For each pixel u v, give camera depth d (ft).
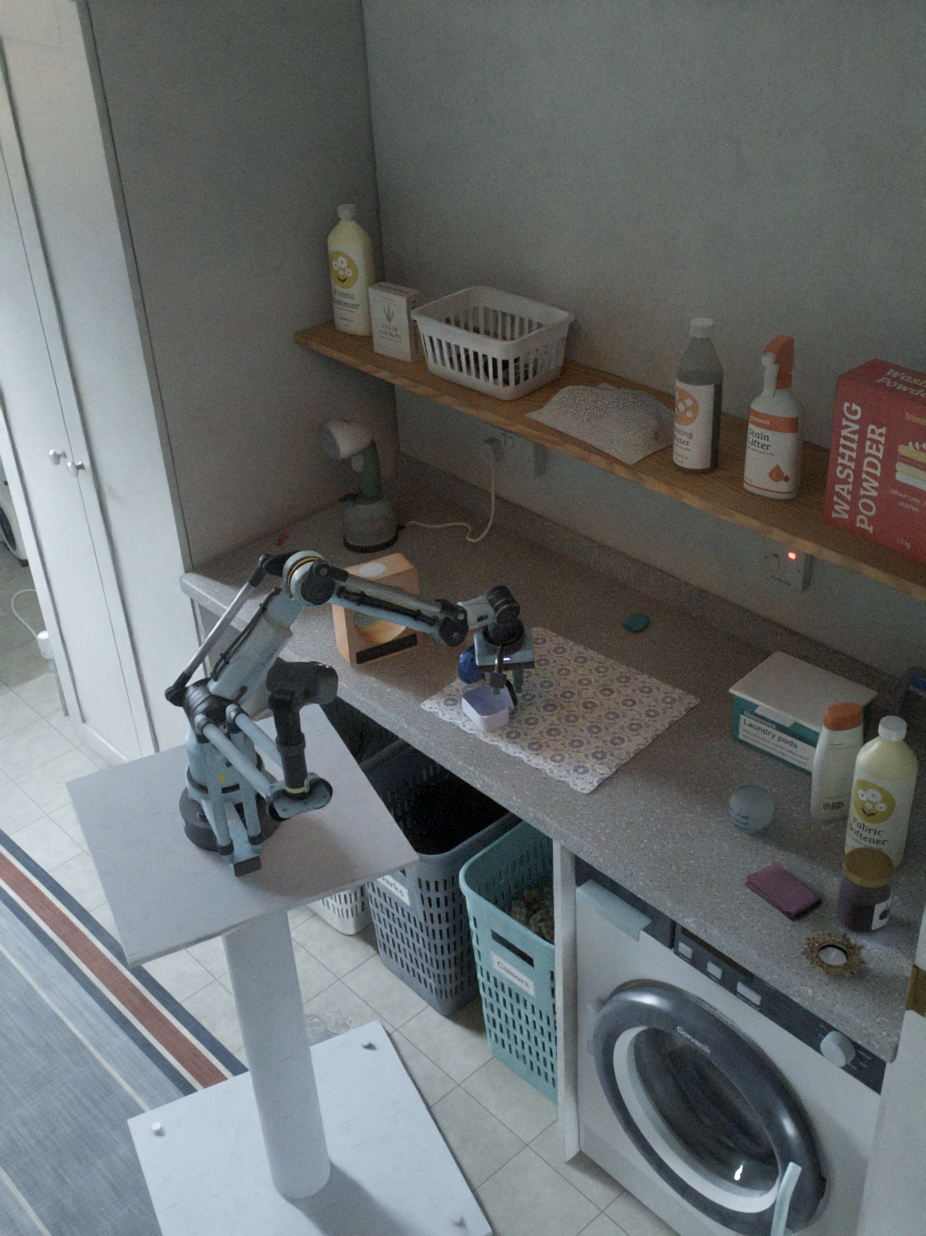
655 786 7.199
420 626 6.843
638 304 7.867
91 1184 8.757
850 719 6.562
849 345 6.900
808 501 6.781
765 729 7.258
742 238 7.127
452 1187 8.532
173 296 8.461
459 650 8.363
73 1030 9.817
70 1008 9.990
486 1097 9.143
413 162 8.838
